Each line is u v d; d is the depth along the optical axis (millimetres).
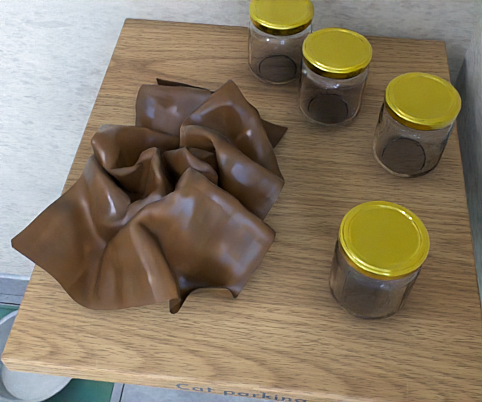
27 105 932
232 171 551
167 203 492
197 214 500
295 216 590
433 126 550
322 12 743
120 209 543
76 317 526
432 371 497
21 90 908
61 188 1093
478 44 717
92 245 564
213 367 499
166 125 638
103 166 554
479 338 514
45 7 784
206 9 758
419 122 549
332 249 568
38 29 813
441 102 563
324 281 547
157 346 510
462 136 748
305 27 640
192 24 769
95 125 663
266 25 633
